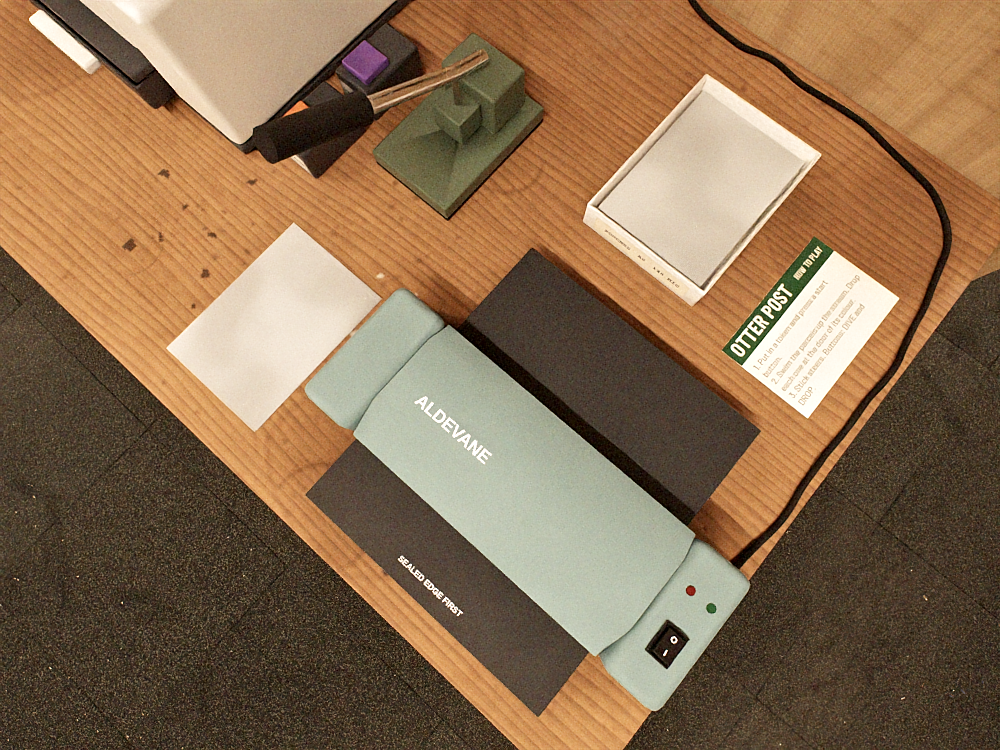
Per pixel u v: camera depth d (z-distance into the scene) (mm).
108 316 457
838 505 1243
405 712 1166
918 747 1143
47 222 475
